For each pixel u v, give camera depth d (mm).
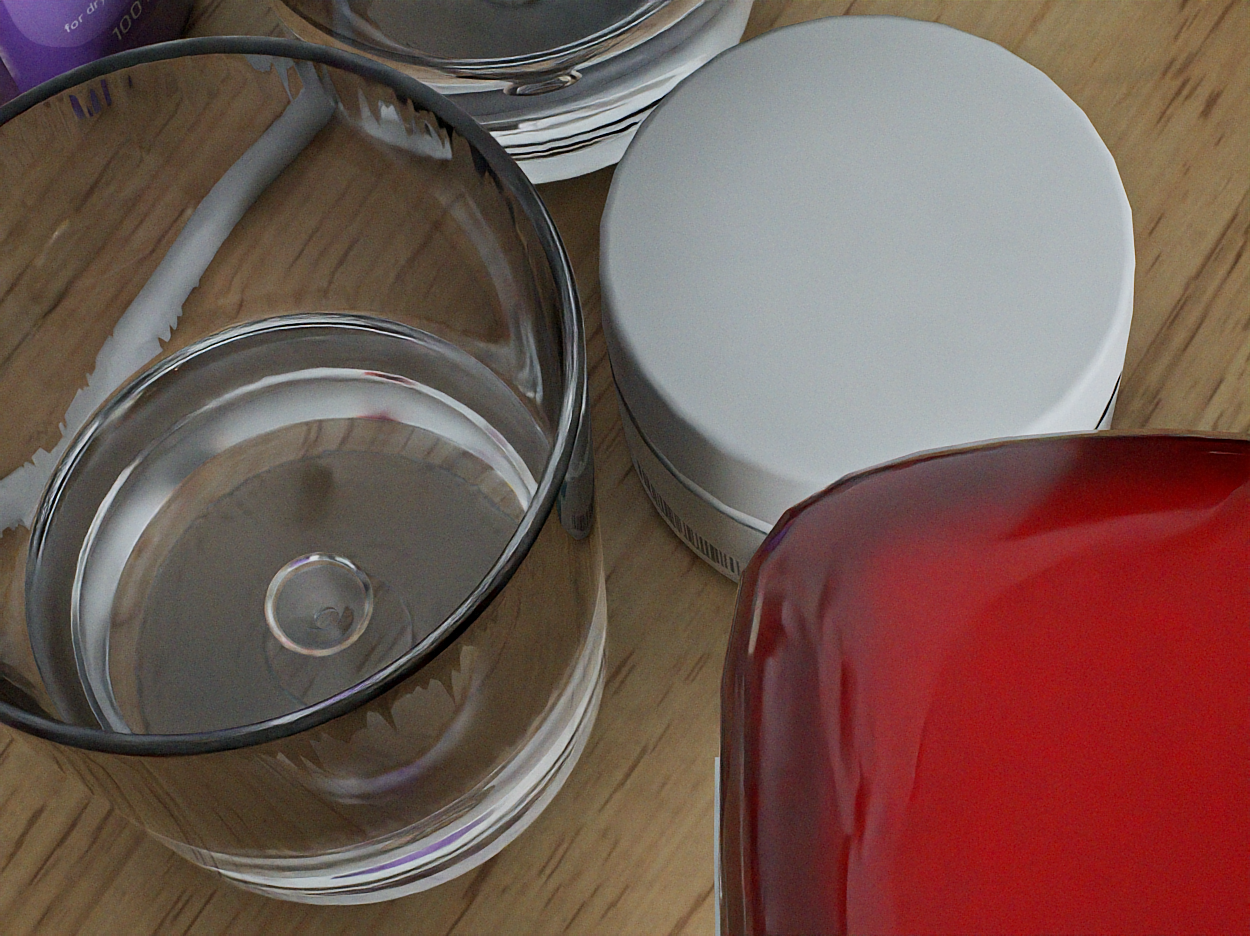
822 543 149
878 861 141
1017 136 338
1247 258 385
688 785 362
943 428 324
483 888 359
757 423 326
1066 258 331
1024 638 145
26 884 363
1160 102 395
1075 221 333
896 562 147
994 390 325
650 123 342
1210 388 378
